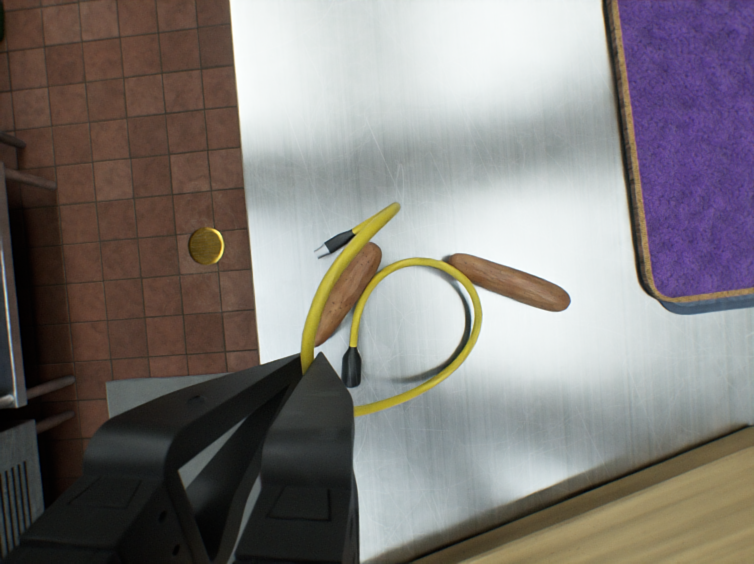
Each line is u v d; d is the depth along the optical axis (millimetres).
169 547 65
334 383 96
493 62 218
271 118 226
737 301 213
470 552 215
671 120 208
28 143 1174
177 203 1152
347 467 61
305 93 225
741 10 205
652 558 204
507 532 217
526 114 218
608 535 205
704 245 209
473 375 224
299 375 133
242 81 227
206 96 1141
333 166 225
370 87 223
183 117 1145
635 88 209
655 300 217
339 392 88
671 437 219
